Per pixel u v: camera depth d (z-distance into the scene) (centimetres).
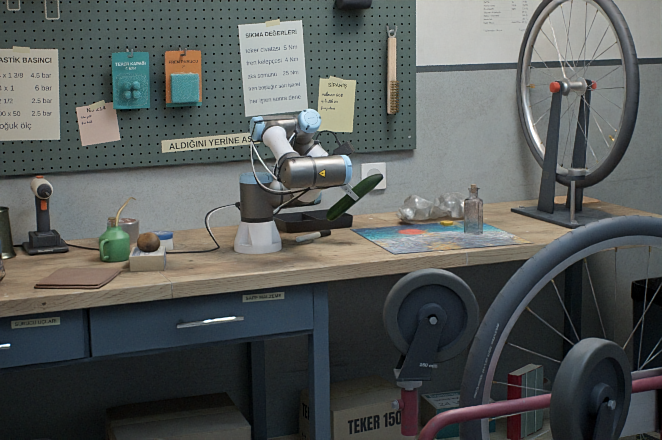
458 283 163.1
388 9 344.2
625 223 184.2
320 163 277.8
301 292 282.7
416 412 167.1
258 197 295.7
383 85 347.5
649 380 183.4
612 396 128.1
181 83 318.1
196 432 296.1
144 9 316.0
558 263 180.4
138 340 268.5
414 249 298.0
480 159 367.4
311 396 292.4
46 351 260.4
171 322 270.9
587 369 123.8
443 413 169.9
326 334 288.8
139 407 315.7
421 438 168.8
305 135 296.4
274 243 298.6
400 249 298.3
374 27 343.4
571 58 374.7
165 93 322.0
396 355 366.8
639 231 185.3
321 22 336.6
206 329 274.6
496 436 348.5
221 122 329.6
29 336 258.4
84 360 265.8
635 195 393.3
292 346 352.1
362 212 354.2
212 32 324.4
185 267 281.6
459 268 370.8
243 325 278.1
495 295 377.8
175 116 324.1
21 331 257.5
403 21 346.8
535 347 387.2
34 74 307.3
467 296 163.5
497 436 348.5
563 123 377.4
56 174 316.1
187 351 339.1
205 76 325.7
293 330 283.5
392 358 366.4
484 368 177.8
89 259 293.0
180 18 320.3
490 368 179.0
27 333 258.1
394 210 358.4
